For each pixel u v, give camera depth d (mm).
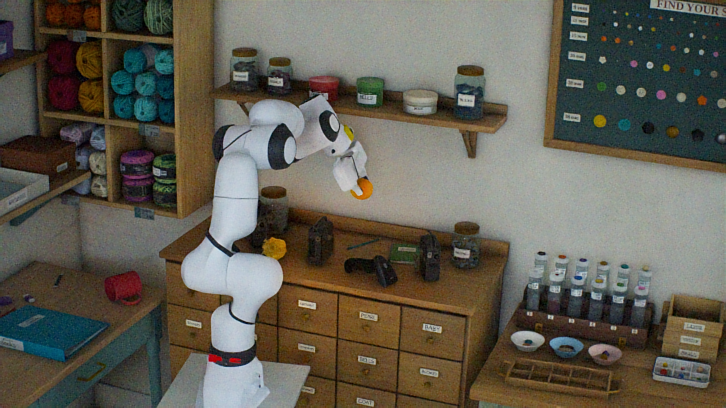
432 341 3064
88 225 3950
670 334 3032
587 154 3185
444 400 3133
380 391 3202
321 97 3143
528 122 3221
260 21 3434
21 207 3153
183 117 3402
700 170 3072
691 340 3013
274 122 2755
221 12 3473
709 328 2983
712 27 2918
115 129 3531
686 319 2998
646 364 3014
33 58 3148
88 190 3630
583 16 3047
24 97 3518
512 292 3418
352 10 3310
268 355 3307
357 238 3474
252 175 2649
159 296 3466
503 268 3380
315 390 3284
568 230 3283
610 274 3278
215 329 2711
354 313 3148
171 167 3484
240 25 3464
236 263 2651
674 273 3200
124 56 3411
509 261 3388
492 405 2898
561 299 3226
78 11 3419
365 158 3308
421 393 3153
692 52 2962
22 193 3162
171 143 3694
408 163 3407
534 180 3273
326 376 3255
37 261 3694
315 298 3179
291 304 3216
